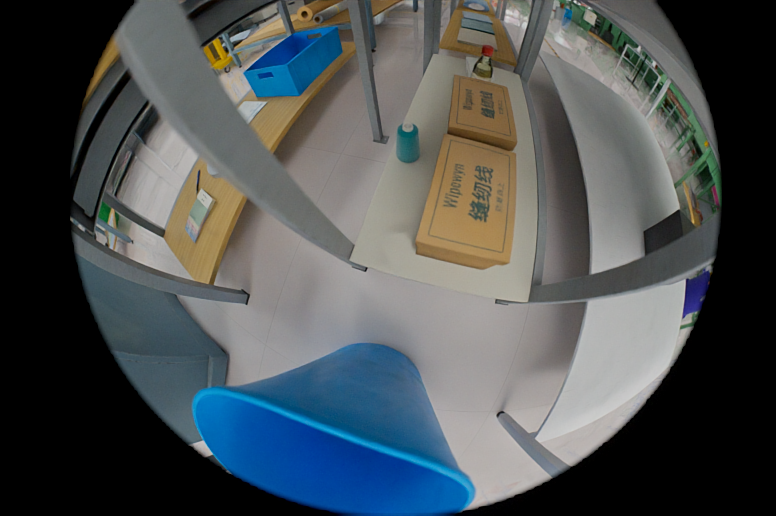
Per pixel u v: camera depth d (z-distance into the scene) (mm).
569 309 487
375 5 1255
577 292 221
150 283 189
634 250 335
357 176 772
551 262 578
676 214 179
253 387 119
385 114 912
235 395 83
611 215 403
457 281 408
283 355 484
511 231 321
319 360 305
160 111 61
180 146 1039
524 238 436
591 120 588
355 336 526
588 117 595
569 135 835
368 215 487
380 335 527
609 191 439
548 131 845
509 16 1970
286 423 199
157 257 623
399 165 543
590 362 225
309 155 833
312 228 266
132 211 315
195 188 592
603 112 624
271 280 607
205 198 544
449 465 55
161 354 150
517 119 610
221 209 539
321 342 515
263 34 1277
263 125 697
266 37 1205
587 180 462
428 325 534
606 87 767
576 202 668
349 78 1081
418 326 535
